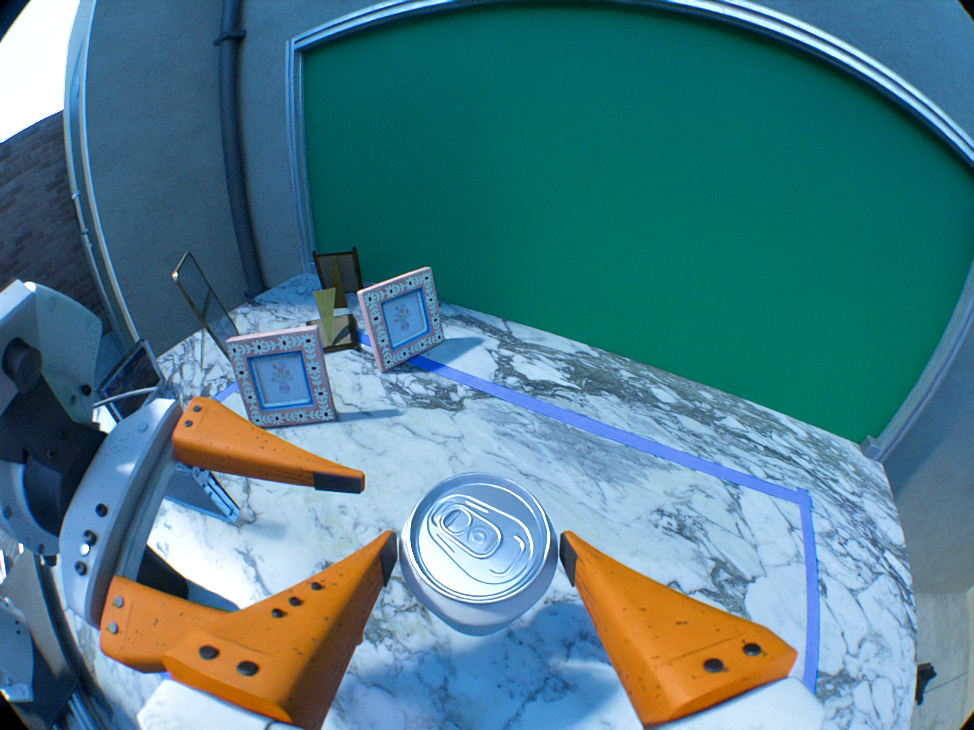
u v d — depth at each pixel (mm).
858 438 498
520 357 680
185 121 747
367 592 89
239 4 565
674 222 519
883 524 335
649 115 437
